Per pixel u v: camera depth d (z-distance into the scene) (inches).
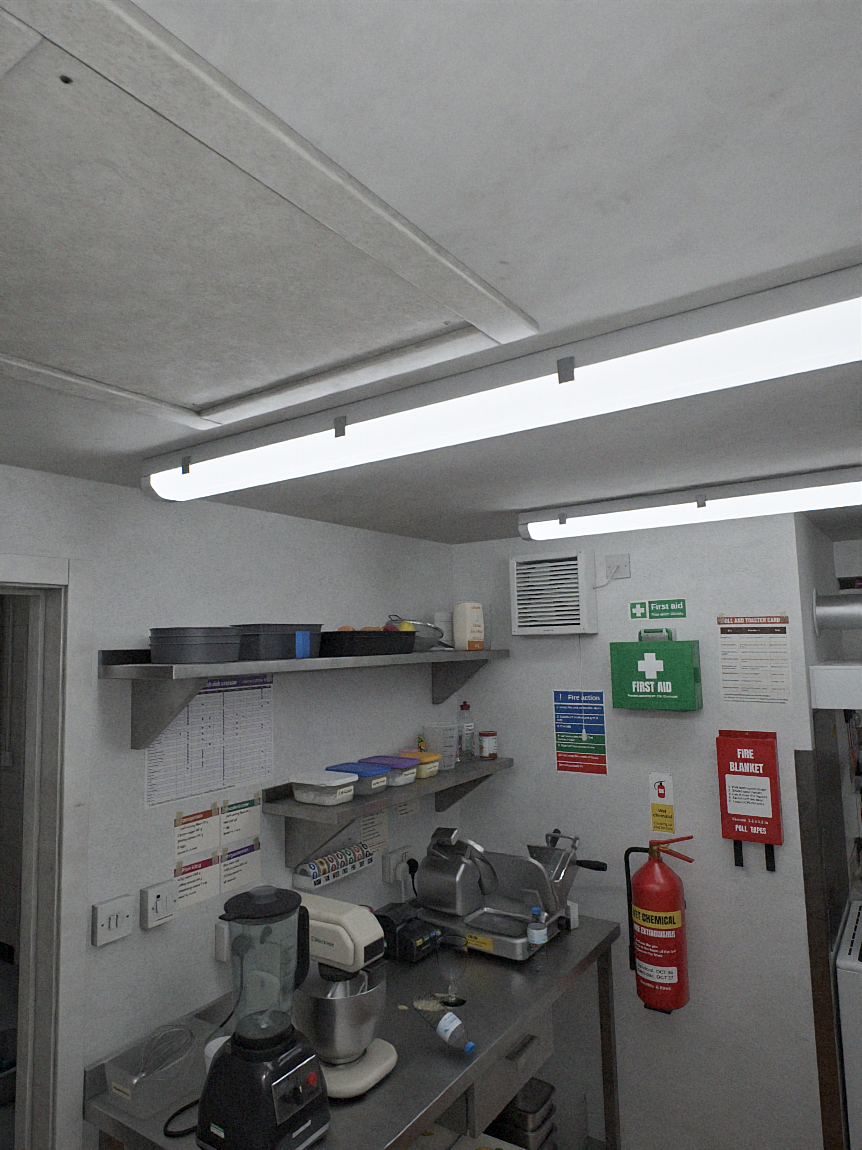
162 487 58.12
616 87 20.68
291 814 77.31
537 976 81.05
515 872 89.97
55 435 52.50
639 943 89.15
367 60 19.50
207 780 74.26
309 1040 56.64
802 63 19.98
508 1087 69.85
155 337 35.81
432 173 24.26
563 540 105.71
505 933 85.02
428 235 27.95
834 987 85.69
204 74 19.17
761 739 87.63
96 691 65.18
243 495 74.92
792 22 18.63
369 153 23.19
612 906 98.07
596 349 37.35
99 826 64.43
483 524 97.52
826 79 20.59
